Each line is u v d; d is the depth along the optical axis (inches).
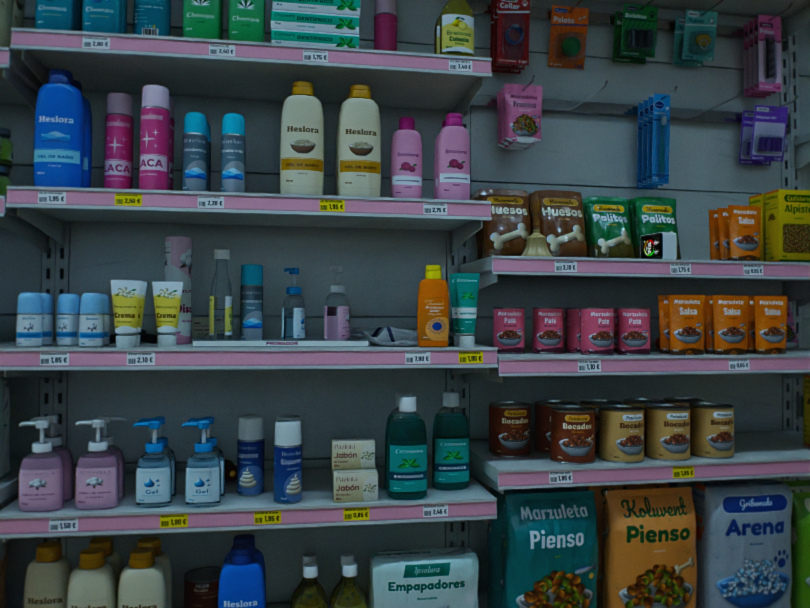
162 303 56.39
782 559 63.07
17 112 65.14
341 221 65.12
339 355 55.90
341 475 56.27
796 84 79.33
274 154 69.16
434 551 59.67
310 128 58.33
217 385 67.78
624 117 75.61
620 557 60.67
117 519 52.78
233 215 61.41
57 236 63.74
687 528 61.30
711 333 64.09
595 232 70.44
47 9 55.36
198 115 57.35
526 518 59.62
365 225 68.00
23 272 64.96
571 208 69.86
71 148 55.45
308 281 69.47
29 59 56.06
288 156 58.06
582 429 60.20
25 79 57.95
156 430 55.08
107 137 58.45
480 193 69.36
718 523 62.25
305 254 69.48
